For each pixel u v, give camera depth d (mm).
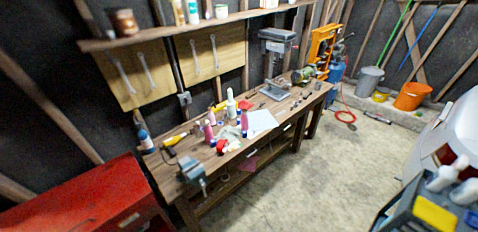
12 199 1174
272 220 1852
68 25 1032
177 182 1240
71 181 1284
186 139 1569
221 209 1964
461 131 1414
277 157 2488
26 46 978
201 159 1390
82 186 1247
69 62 1102
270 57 1864
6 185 1134
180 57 1432
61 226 1055
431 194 1199
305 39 2580
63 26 1023
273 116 1766
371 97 3202
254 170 2056
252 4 1778
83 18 1014
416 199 1171
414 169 1638
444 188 1230
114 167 1359
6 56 920
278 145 2343
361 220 1821
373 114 3043
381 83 3302
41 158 1237
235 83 2133
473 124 1447
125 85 1260
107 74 1161
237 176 1992
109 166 1369
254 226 1816
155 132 1718
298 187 2125
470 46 2451
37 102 1031
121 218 1131
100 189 1221
